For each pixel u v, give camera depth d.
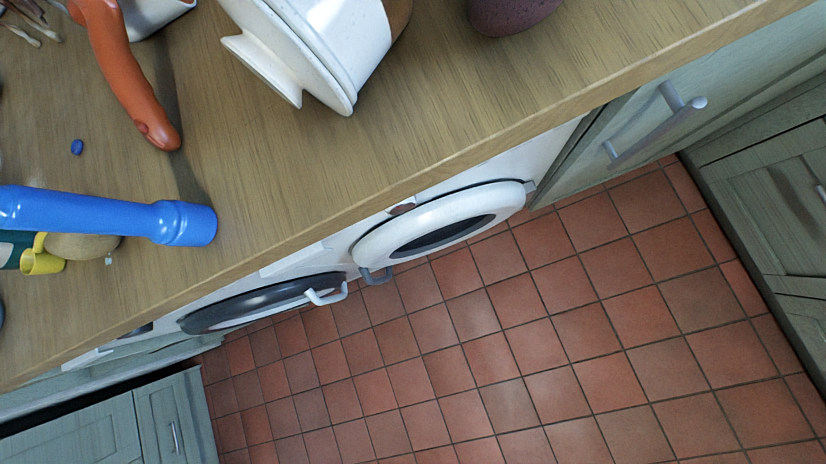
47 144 0.345
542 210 0.997
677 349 0.852
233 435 1.363
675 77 0.236
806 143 0.523
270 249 0.228
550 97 0.167
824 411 0.747
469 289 1.058
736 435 0.800
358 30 0.145
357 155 0.206
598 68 0.160
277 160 0.229
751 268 0.799
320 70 0.138
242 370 1.372
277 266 0.377
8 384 0.363
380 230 0.446
